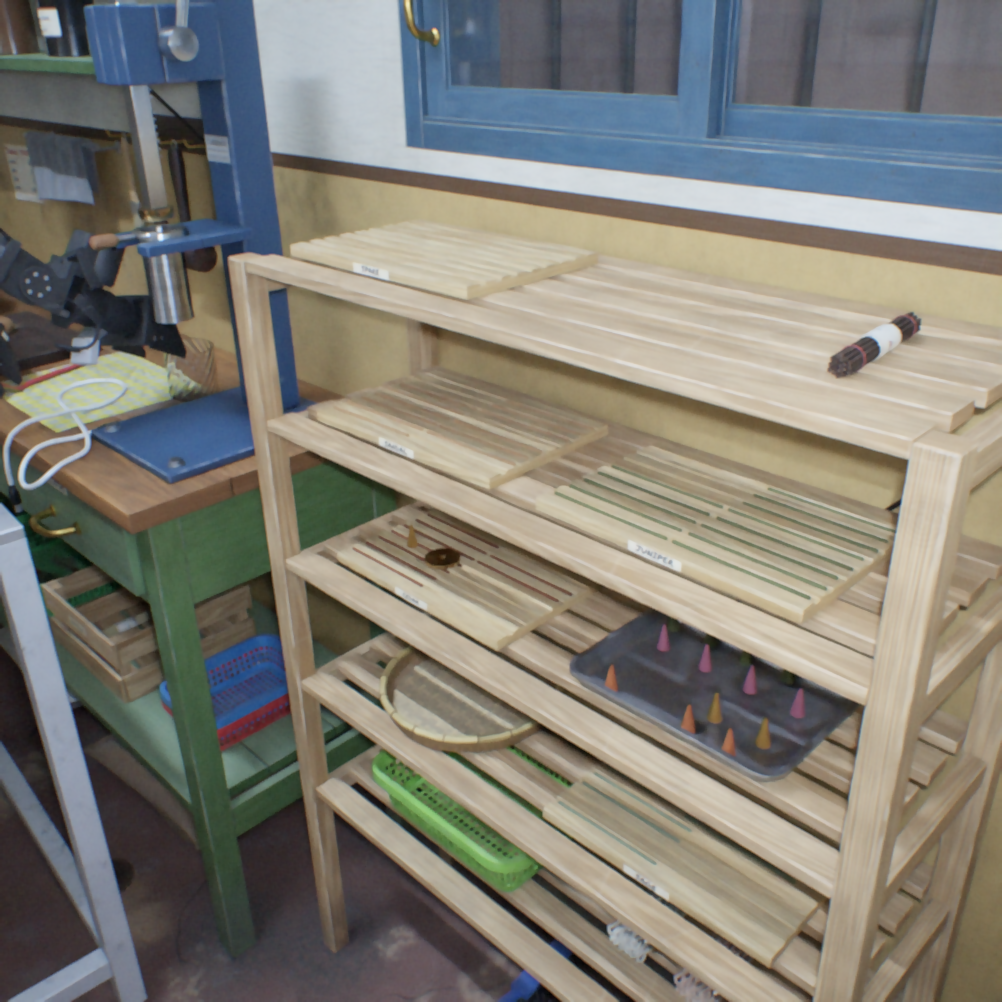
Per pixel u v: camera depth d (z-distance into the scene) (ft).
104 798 6.589
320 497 4.894
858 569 2.821
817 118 3.134
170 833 6.293
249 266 3.773
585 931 4.144
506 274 3.293
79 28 5.220
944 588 2.220
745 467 3.554
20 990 5.301
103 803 6.547
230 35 4.249
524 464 3.536
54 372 5.728
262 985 5.294
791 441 3.452
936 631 2.277
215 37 4.172
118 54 3.960
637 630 3.740
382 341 4.955
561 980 3.938
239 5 4.237
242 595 6.261
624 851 3.612
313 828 5.095
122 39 3.913
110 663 5.829
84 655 6.162
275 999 5.217
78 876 5.411
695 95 3.316
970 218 2.795
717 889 3.448
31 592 4.037
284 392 5.004
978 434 2.244
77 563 7.321
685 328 2.921
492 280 3.238
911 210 2.904
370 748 5.276
